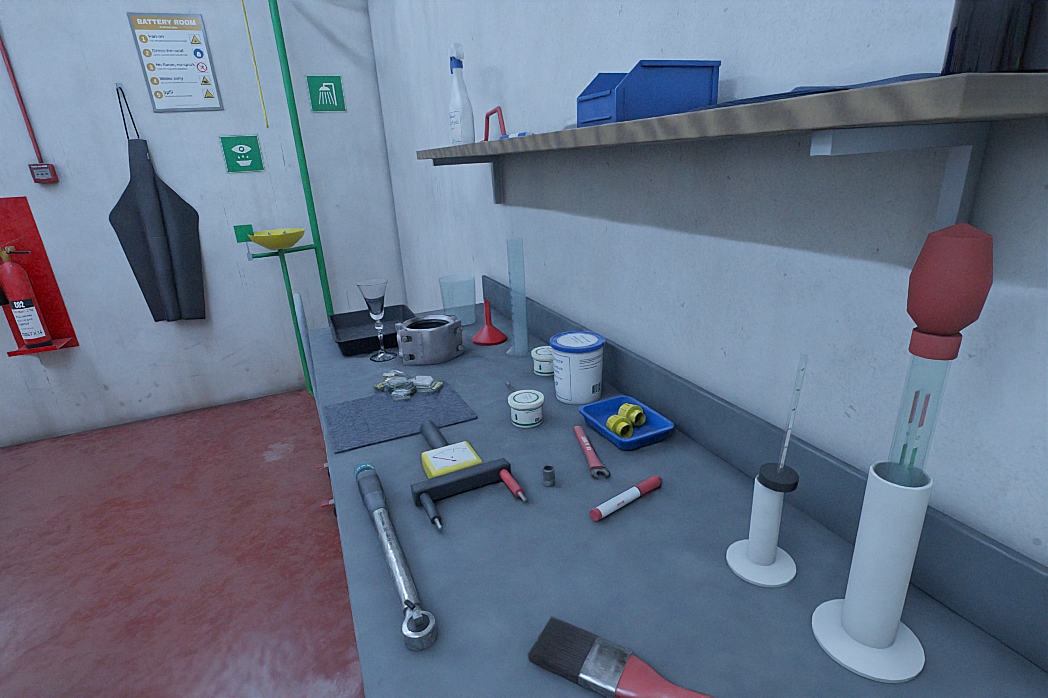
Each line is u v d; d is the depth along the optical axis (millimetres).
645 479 855
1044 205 473
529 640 583
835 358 693
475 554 714
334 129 3155
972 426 559
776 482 601
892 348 622
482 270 1984
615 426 960
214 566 1975
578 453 939
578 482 857
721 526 739
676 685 511
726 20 754
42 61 2584
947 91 327
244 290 3220
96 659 1619
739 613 601
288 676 1529
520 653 568
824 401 720
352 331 1693
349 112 3160
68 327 2931
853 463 696
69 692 1520
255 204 3110
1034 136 471
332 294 3425
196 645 1648
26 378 2928
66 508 2378
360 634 602
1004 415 530
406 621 590
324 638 1646
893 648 535
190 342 3189
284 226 3203
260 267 3217
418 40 2212
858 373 667
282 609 1764
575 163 1214
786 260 735
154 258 2893
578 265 1289
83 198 2797
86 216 2823
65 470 2693
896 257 599
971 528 565
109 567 2001
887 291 615
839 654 540
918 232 573
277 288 3288
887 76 573
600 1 1017
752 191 767
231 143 2975
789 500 776
